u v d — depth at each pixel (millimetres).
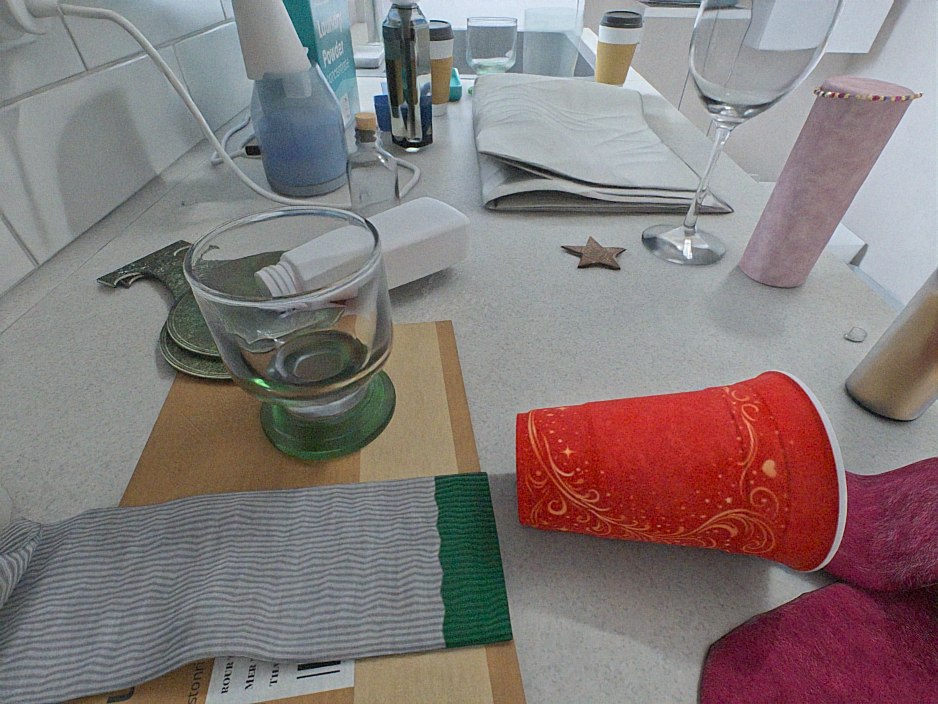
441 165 536
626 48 722
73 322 317
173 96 522
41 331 310
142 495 217
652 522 175
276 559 193
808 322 330
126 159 453
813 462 158
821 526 158
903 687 165
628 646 179
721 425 173
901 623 179
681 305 342
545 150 456
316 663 169
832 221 324
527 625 184
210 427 247
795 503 160
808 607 184
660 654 177
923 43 1551
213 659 169
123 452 240
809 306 344
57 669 163
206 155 548
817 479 157
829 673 168
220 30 614
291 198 466
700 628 184
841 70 1879
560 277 368
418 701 161
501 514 218
